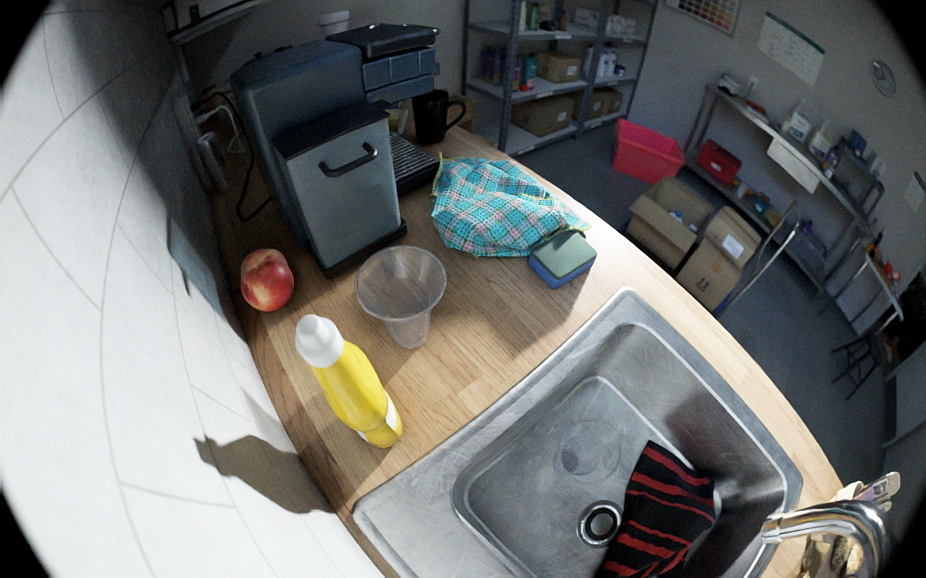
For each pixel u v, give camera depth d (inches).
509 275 19.92
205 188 24.11
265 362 15.94
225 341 12.77
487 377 16.22
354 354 9.52
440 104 24.84
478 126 93.30
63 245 2.84
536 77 81.81
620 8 83.77
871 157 31.85
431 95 26.60
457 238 19.69
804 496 10.00
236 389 10.91
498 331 17.74
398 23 54.71
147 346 5.66
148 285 7.04
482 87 73.84
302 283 19.08
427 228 21.96
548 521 17.24
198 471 5.03
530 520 17.33
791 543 8.21
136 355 4.93
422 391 15.68
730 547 11.61
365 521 11.70
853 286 56.39
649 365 19.05
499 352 17.03
